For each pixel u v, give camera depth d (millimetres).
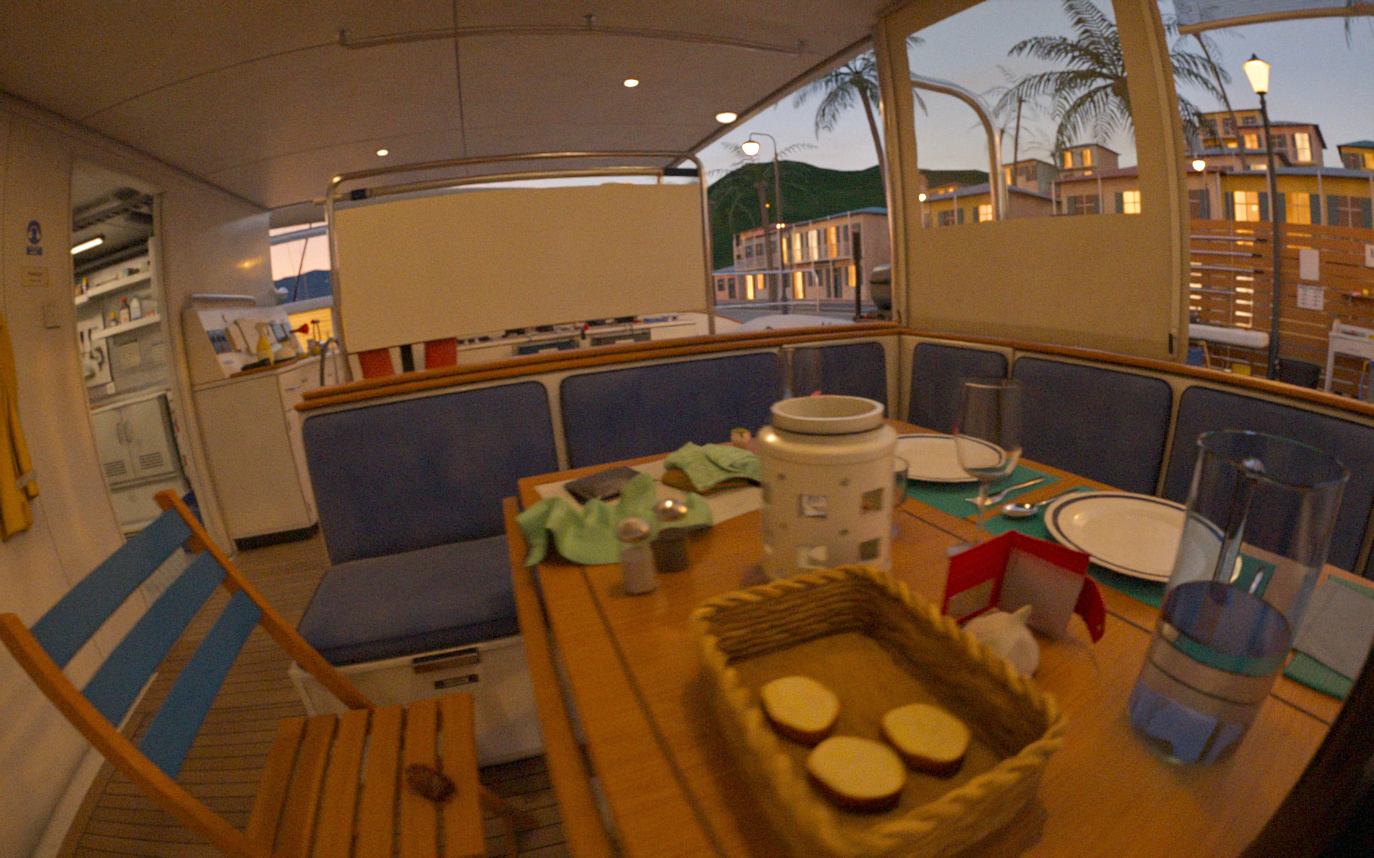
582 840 293
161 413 2573
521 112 2432
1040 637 406
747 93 2476
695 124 2980
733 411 1612
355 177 1245
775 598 425
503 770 1104
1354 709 102
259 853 349
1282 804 130
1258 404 758
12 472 685
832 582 440
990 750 291
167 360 1851
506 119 2498
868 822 256
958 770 281
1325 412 621
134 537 458
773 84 2351
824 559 534
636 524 533
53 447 949
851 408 541
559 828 948
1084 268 1163
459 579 1102
